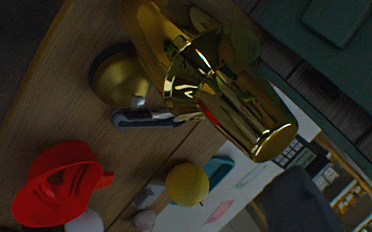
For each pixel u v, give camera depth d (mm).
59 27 302
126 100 350
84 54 337
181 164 576
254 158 186
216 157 696
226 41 205
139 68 342
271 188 72
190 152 582
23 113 344
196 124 537
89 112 397
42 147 393
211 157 634
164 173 586
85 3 297
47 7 1146
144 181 571
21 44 1188
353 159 356
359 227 2367
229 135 194
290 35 383
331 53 339
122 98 346
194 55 202
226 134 198
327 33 327
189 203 546
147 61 234
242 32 213
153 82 237
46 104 354
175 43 207
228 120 190
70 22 303
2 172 383
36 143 384
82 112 391
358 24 304
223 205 966
